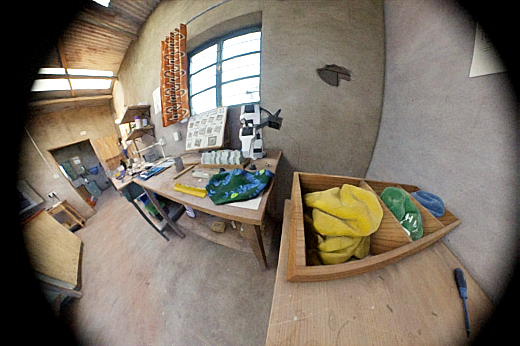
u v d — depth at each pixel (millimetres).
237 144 744
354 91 402
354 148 617
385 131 420
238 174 321
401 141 301
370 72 280
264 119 270
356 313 56
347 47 229
